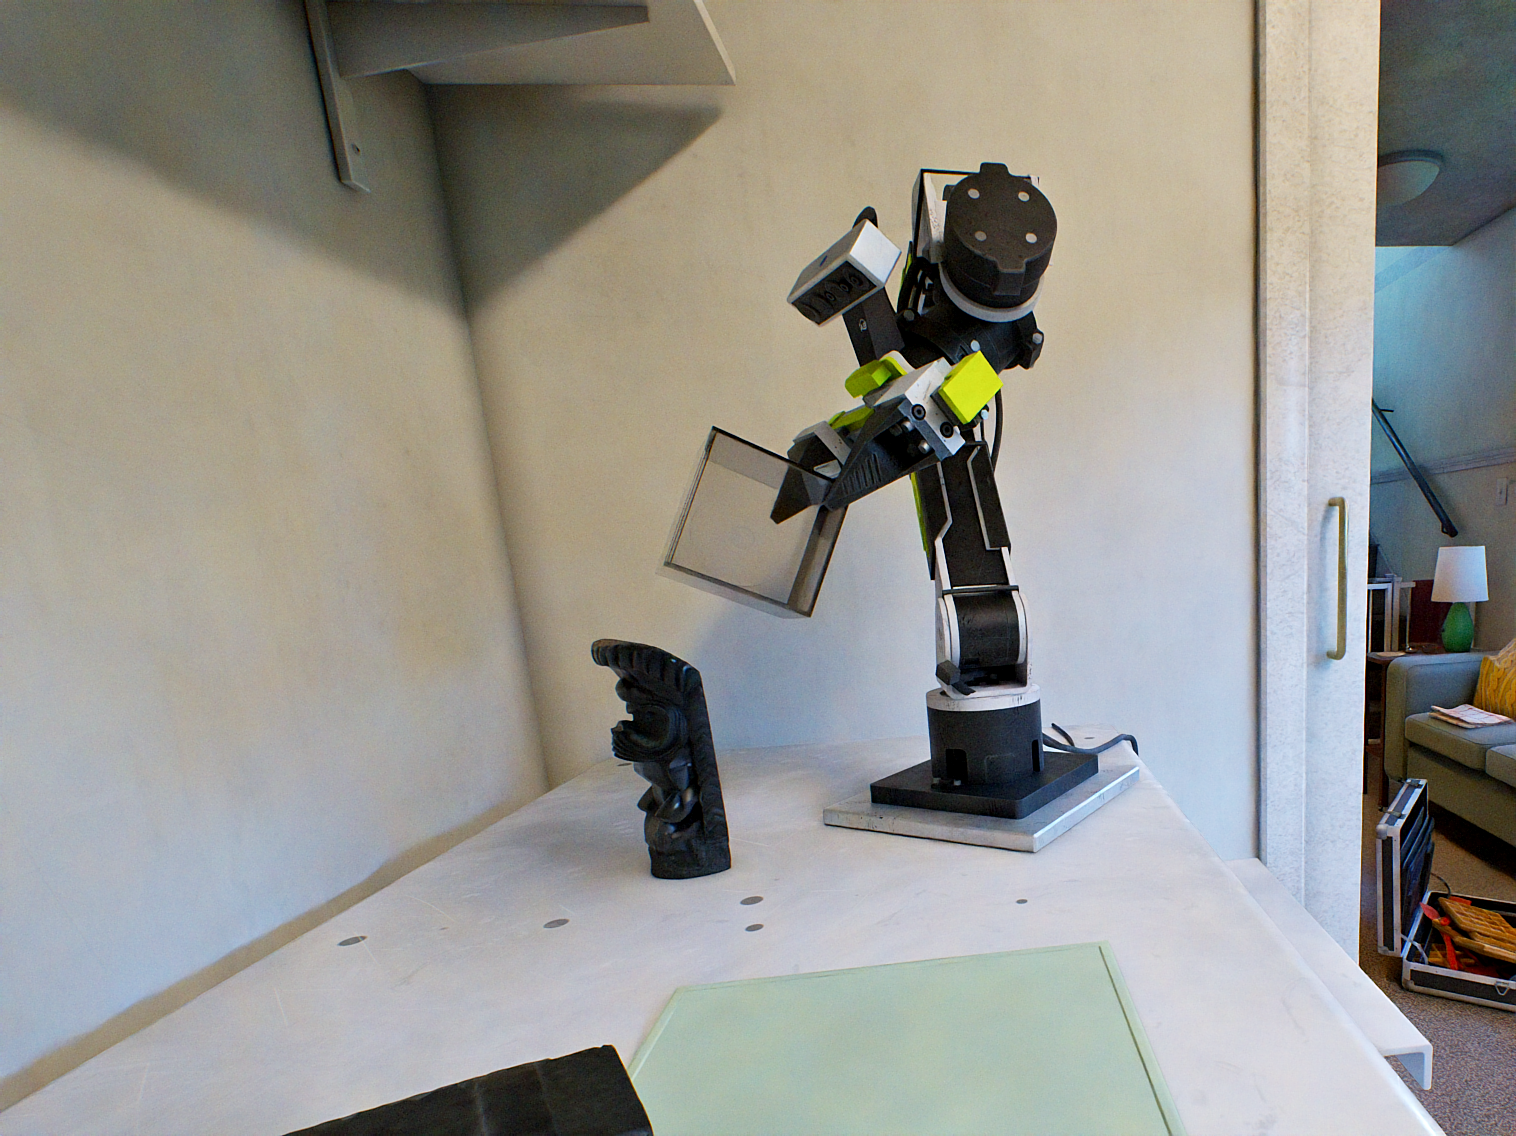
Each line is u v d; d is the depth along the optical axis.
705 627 1.006
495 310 0.916
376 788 0.731
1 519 0.461
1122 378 1.005
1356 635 1.146
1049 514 1.026
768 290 0.943
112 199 0.534
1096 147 0.952
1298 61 0.949
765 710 1.034
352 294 0.743
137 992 0.516
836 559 1.008
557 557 0.972
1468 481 4.017
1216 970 0.426
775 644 1.020
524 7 0.732
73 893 0.484
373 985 0.454
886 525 1.007
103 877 0.501
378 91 0.796
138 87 0.557
